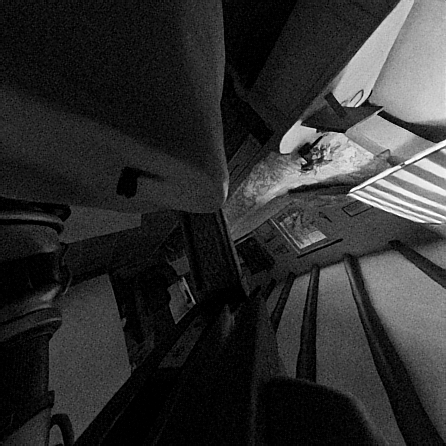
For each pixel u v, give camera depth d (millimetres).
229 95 995
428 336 1821
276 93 676
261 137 1654
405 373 1620
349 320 2329
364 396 1647
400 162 674
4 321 271
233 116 1189
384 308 2256
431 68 645
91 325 1815
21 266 311
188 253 82
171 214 1939
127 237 1814
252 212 1483
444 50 591
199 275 81
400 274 2681
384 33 535
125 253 2163
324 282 3514
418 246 3159
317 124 606
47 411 234
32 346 262
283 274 5053
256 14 832
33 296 295
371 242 3614
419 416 1351
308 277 4179
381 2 510
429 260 2573
